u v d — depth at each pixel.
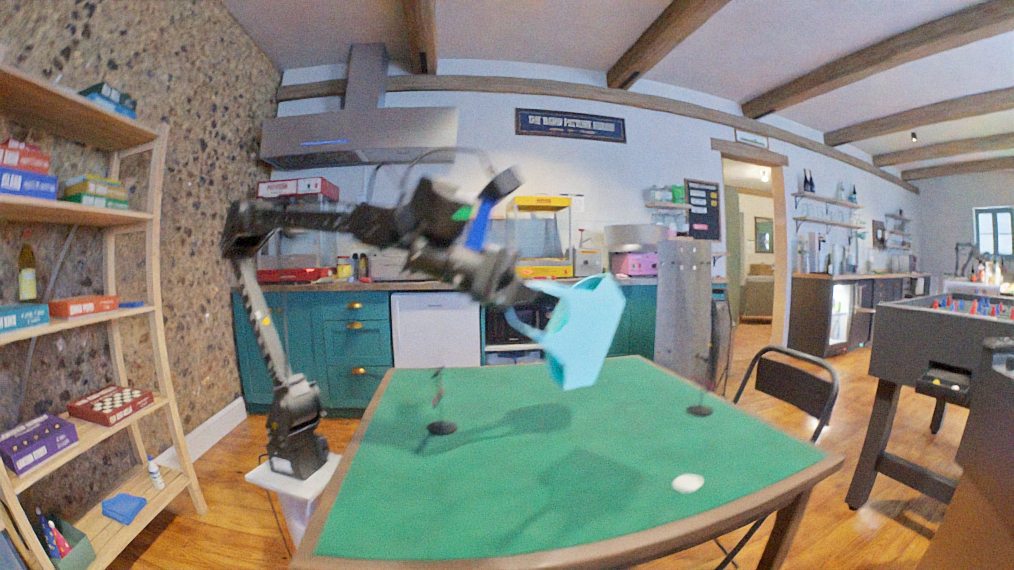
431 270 0.445
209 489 1.199
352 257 2.696
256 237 0.685
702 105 3.177
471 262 0.452
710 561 0.946
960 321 0.567
